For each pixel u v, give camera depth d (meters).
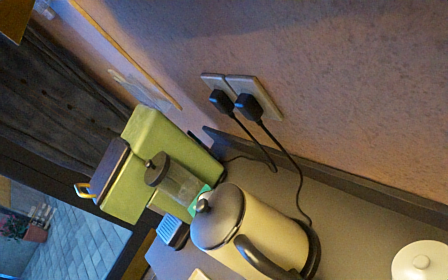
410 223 0.454
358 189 0.487
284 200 0.643
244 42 0.340
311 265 0.524
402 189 0.422
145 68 0.728
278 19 0.272
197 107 0.740
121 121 1.537
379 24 0.213
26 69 1.264
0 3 0.370
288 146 0.567
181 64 0.538
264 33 0.303
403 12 0.196
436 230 0.427
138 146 0.631
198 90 0.609
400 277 0.374
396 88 0.255
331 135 0.409
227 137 0.761
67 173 1.920
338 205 0.548
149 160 0.604
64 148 1.470
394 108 0.278
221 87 0.485
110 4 0.514
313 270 0.527
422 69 0.223
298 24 0.262
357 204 0.523
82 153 1.541
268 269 0.380
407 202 0.410
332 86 0.307
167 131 0.647
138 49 0.629
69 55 1.458
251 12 0.288
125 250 2.467
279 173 0.679
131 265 2.578
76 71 1.343
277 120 0.460
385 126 0.312
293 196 0.629
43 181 1.883
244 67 0.393
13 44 1.212
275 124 0.505
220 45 0.383
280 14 0.265
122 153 0.628
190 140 0.690
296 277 0.436
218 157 0.865
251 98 0.429
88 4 0.593
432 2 0.181
